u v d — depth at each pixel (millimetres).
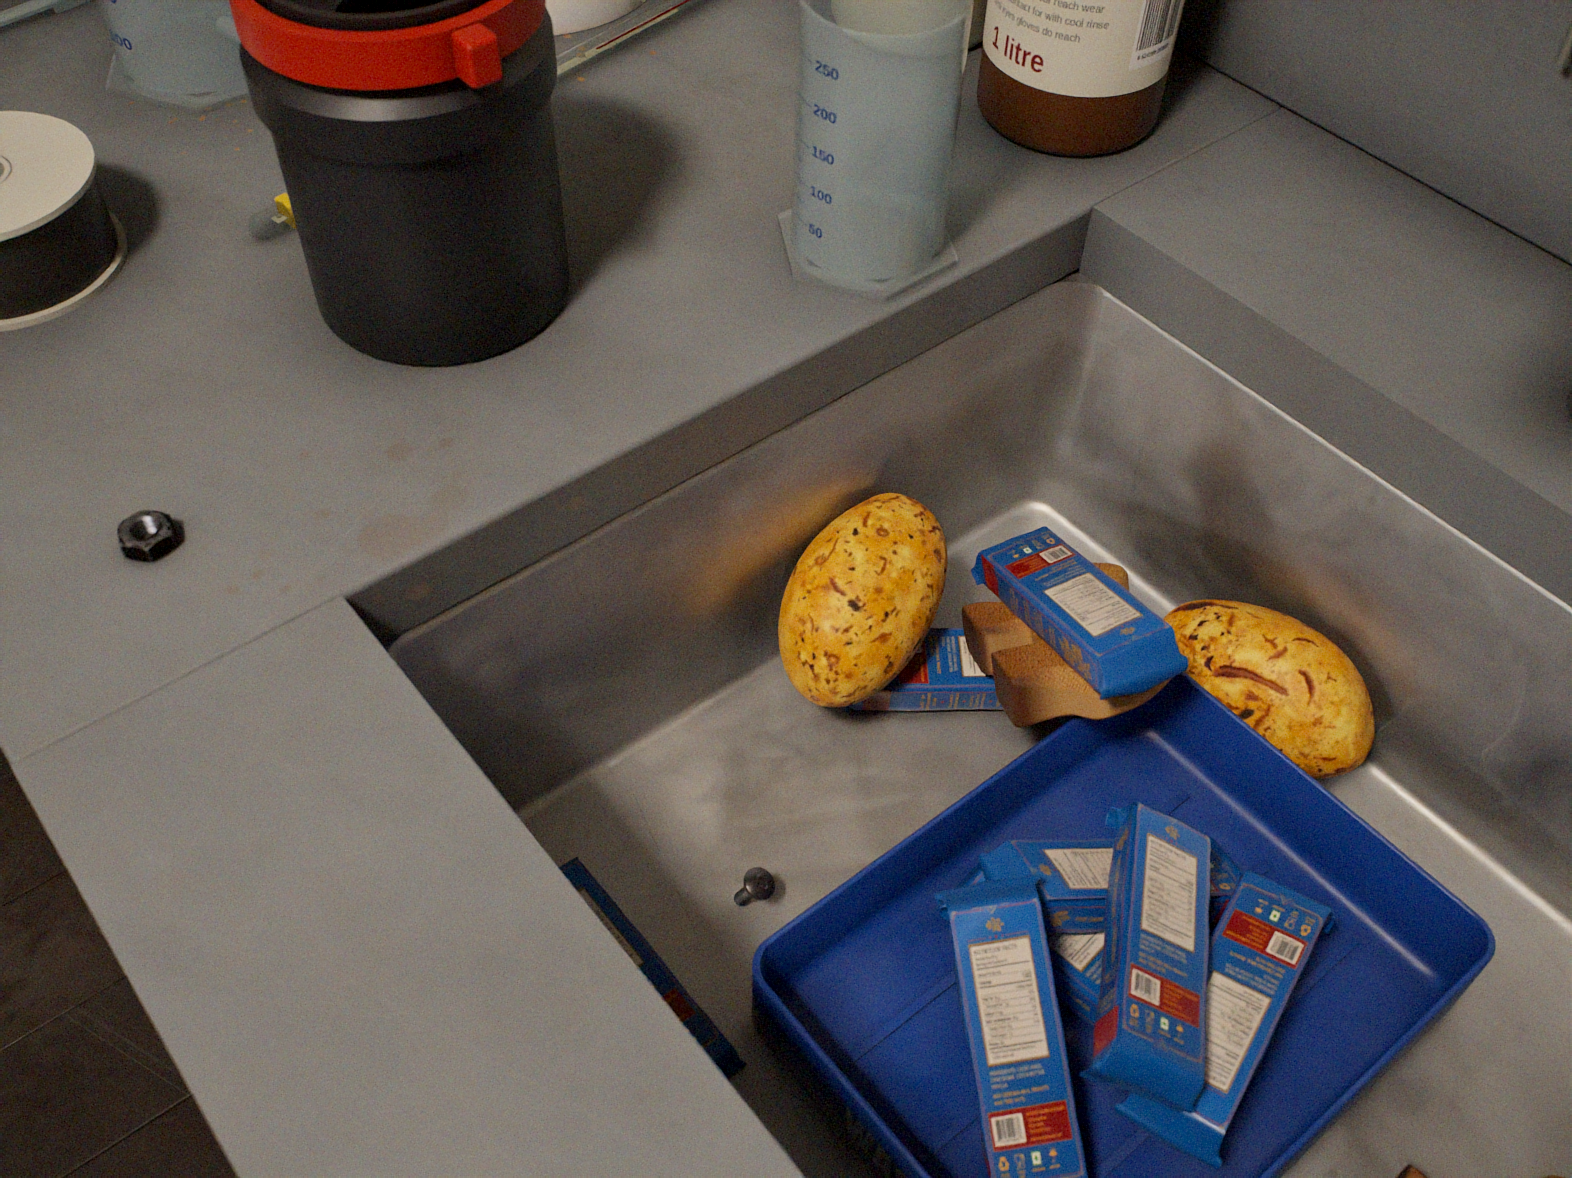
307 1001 400
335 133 487
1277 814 635
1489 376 576
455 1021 397
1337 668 627
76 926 1395
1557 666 564
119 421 545
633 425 549
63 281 579
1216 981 543
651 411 554
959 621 721
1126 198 648
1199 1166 549
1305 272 616
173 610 487
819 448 623
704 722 679
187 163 652
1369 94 657
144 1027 1332
